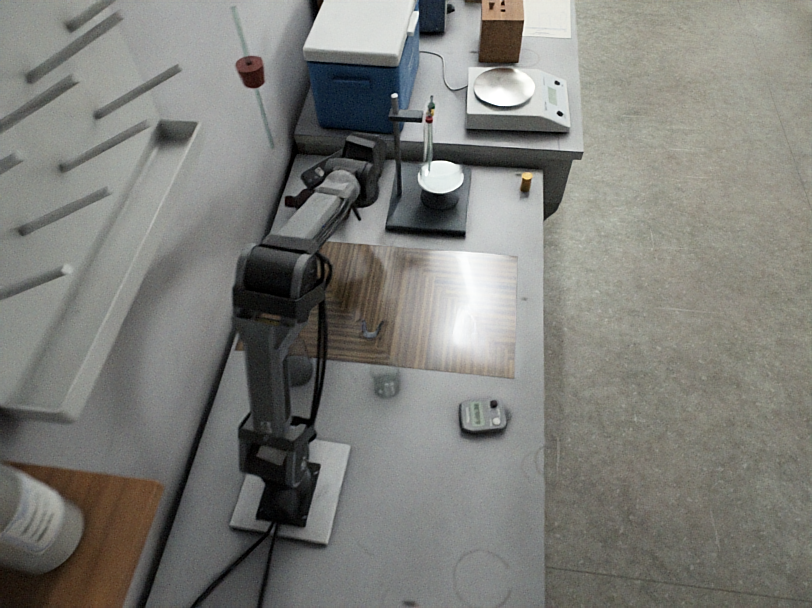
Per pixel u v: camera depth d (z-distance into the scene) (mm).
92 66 635
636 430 1724
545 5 1604
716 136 2415
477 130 1328
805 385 1783
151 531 880
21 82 538
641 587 1491
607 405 1772
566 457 1687
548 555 1542
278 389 731
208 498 935
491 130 1327
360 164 898
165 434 897
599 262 2075
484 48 1439
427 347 1074
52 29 571
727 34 2812
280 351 702
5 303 543
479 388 1025
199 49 895
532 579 851
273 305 685
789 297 1963
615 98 2575
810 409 1740
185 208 897
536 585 847
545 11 1588
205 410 1035
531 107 1287
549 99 1313
